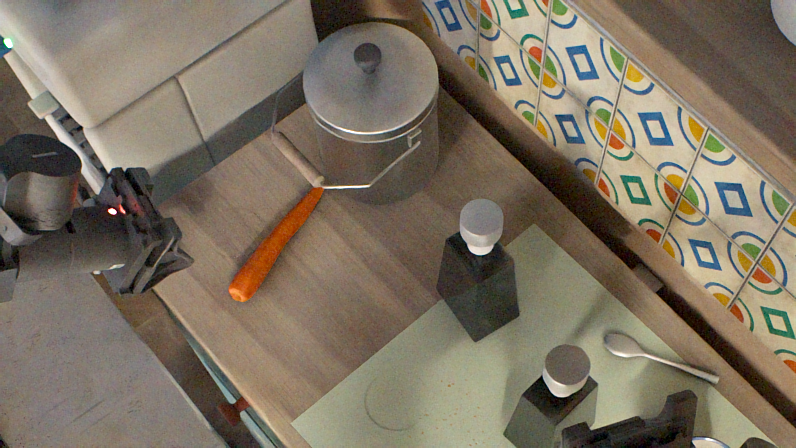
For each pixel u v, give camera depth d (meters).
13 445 0.986
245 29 1.087
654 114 0.871
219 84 1.118
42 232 0.744
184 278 1.033
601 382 0.979
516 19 0.954
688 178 0.902
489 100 1.136
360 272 1.028
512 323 1.003
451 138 1.079
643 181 0.961
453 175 1.063
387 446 0.964
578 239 1.033
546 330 0.999
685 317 1.096
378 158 0.964
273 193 1.063
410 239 1.039
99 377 1.007
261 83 1.167
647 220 1.005
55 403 0.999
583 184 1.085
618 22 0.518
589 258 1.025
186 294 1.026
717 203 0.883
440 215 1.048
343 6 1.301
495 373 0.985
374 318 1.011
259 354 1.001
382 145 0.944
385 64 0.932
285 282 1.027
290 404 0.983
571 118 0.993
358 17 1.285
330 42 0.948
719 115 0.501
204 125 1.156
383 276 1.026
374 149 0.949
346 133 0.926
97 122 1.036
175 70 1.055
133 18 0.966
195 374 1.866
